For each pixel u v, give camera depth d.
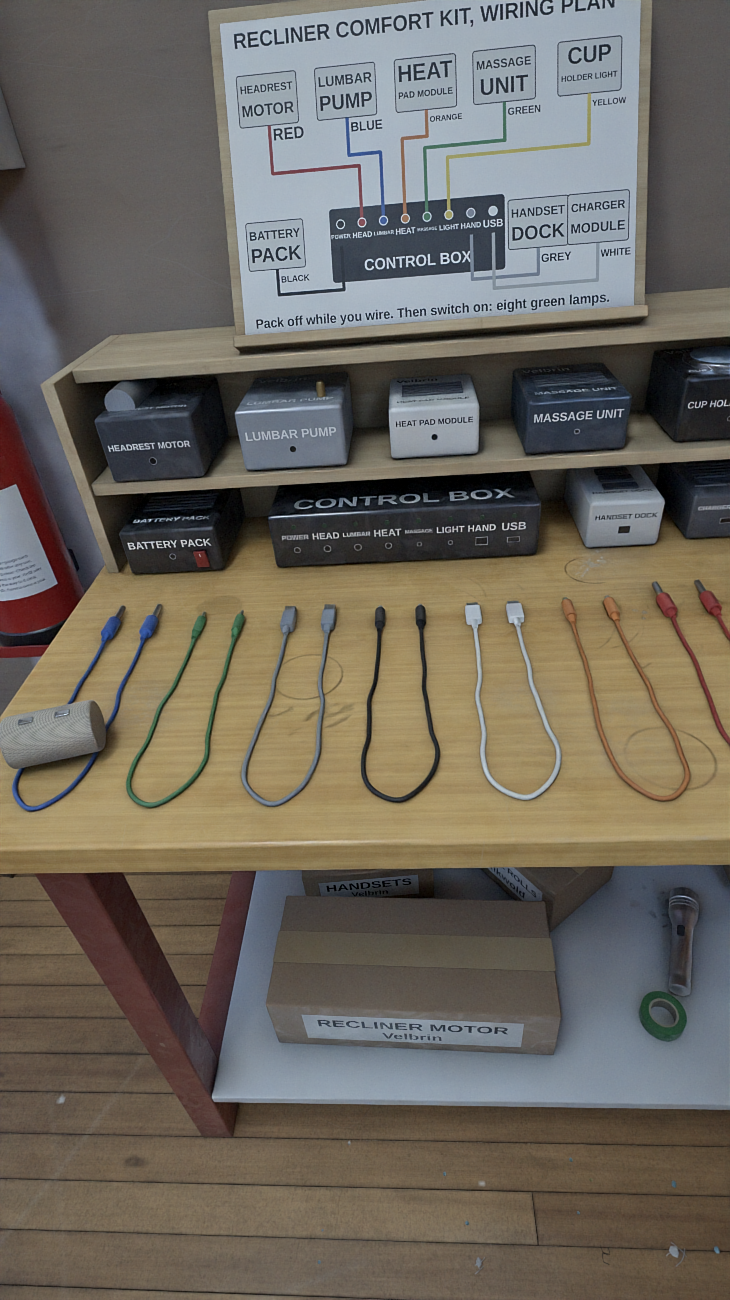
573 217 0.704
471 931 0.991
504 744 0.573
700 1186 0.958
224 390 0.856
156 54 0.745
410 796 0.532
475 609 0.720
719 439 0.756
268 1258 0.932
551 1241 0.923
